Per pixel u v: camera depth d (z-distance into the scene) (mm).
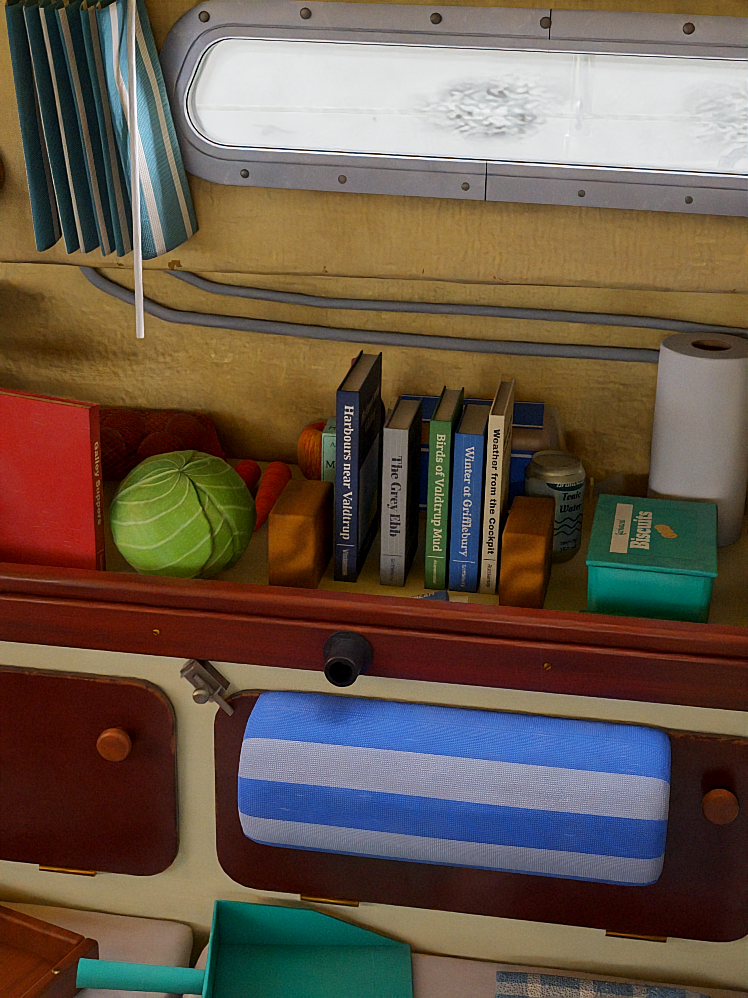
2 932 1634
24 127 1419
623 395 1964
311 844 1535
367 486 1766
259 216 1511
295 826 1519
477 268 1492
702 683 1499
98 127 1430
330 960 1630
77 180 1450
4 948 1629
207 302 2049
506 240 1473
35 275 2087
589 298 1939
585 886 1599
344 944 1654
